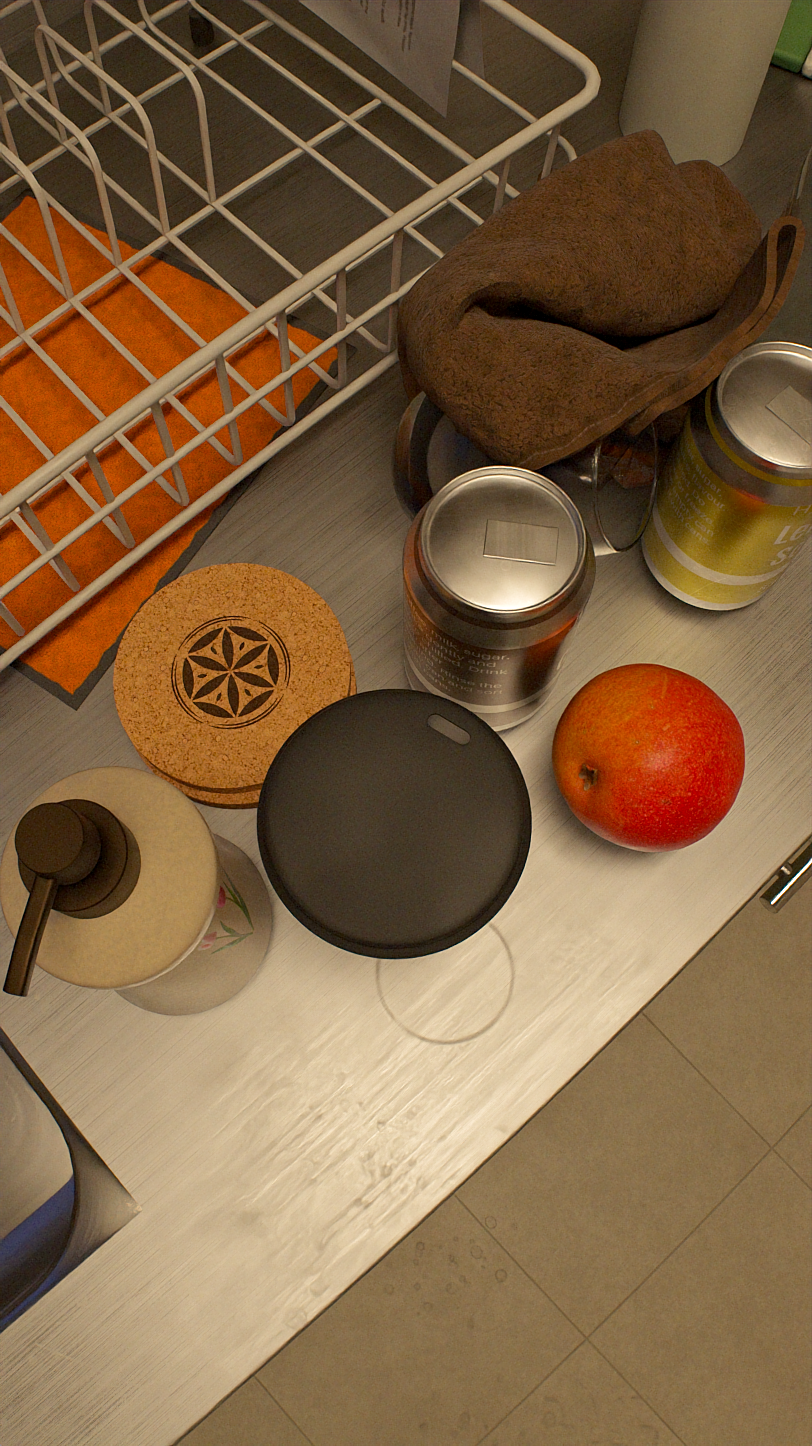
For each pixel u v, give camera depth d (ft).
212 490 1.527
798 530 1.282
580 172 1.418
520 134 1.347
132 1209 1.287
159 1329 1.238
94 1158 1.308
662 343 1.488
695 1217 3.775
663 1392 3.572
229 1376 1.220
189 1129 1.319
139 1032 1.359
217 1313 1.245
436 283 1.334
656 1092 3.929
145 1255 1.267
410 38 1.629
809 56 1.892
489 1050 1.350
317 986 1.378
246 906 1.267
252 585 1.497
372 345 1.618
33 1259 1.800
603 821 1.281
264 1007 1.370
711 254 1.446
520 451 1.254
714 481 1.240
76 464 1.561
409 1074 1.341
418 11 1.567
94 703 1.508
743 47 1.576
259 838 1.137
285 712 1.436
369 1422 3.552
